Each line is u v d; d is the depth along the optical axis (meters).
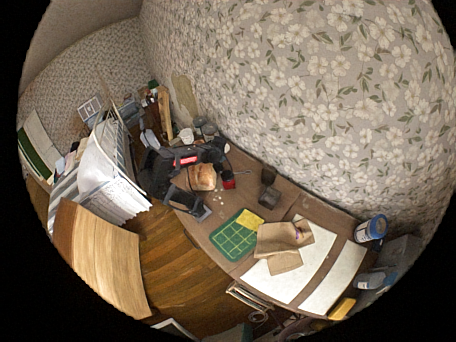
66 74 0.833
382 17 0.101
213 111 0.947
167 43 1.039
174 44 0.928
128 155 1.432
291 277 0.215
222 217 0.490
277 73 0.439
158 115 2.170
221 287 0.444
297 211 0.479
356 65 0.232
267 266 0.282
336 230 0.341
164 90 1.659
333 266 0.193
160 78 1.909
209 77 0.771
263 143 0.696
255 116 0.640
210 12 0.488
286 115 0.500
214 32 0.546
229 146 0.857
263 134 0.660
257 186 0.621
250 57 0.486
